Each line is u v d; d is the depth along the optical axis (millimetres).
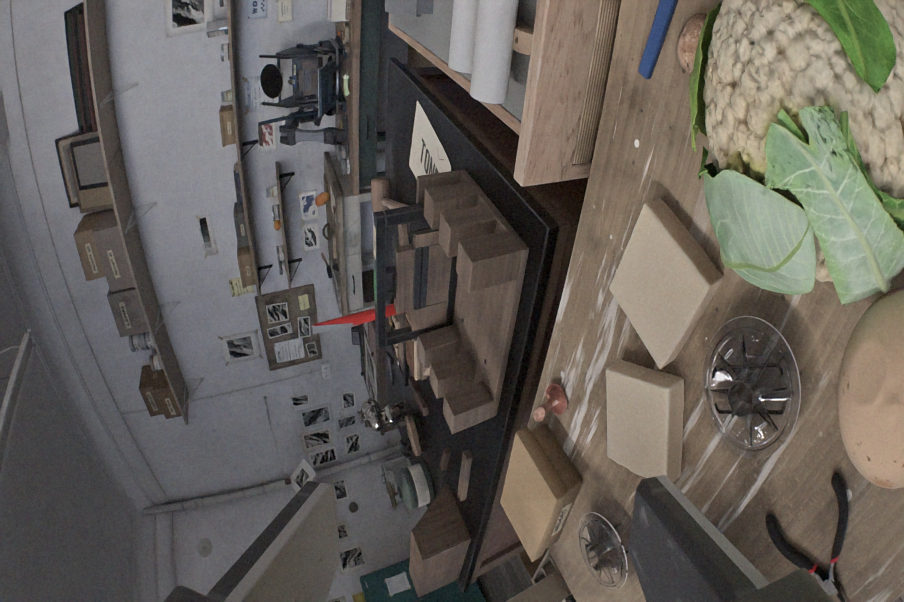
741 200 172
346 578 3729
